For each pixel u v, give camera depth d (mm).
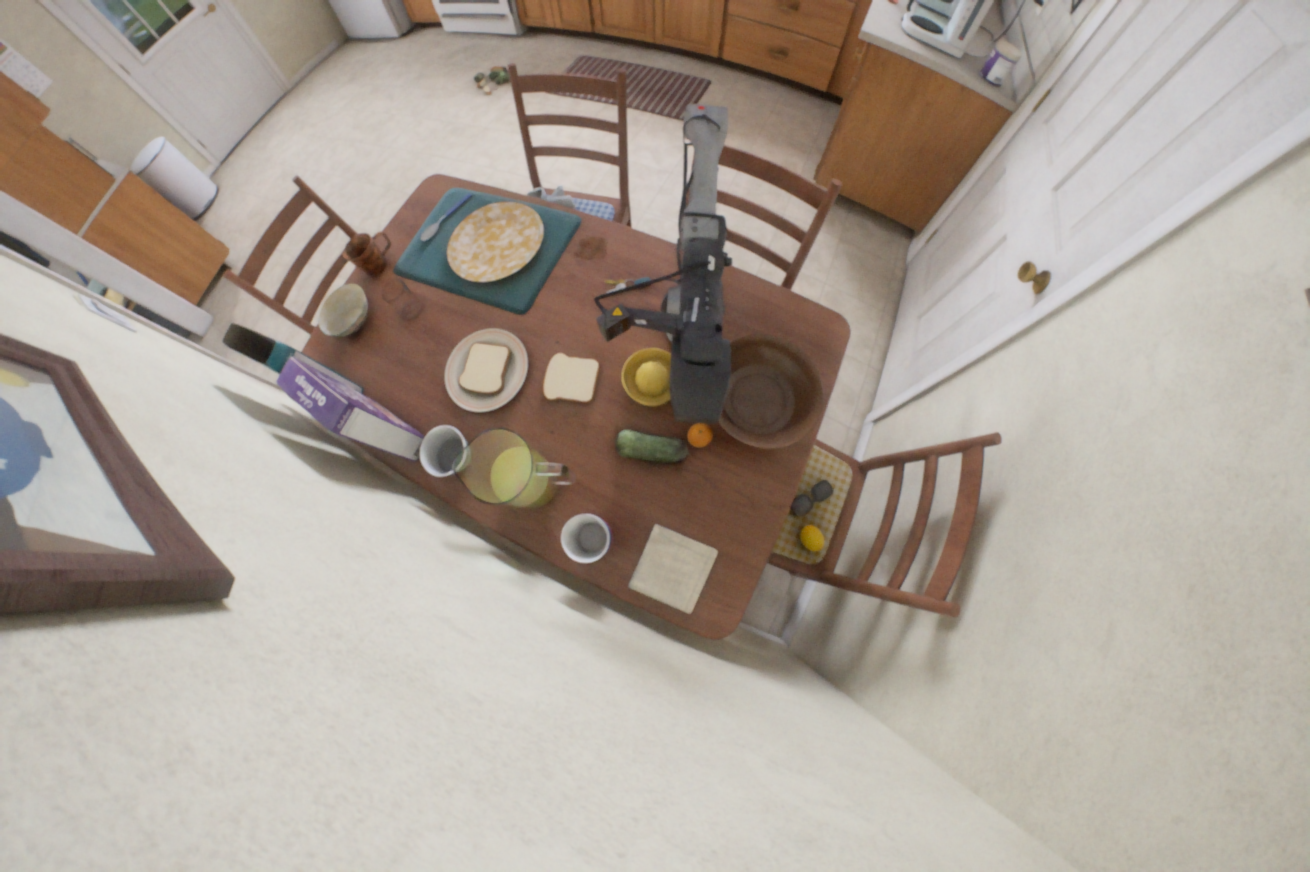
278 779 114
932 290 1418
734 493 847
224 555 234
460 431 890
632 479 858
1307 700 122
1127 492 398
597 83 993
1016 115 999
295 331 1823
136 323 612
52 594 88
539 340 937
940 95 1131
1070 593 436
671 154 2013
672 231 1881
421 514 765
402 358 937
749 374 900
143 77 1422
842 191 1797
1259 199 241
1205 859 131
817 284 1802
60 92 1043
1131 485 394
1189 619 250
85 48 1041
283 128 2321
